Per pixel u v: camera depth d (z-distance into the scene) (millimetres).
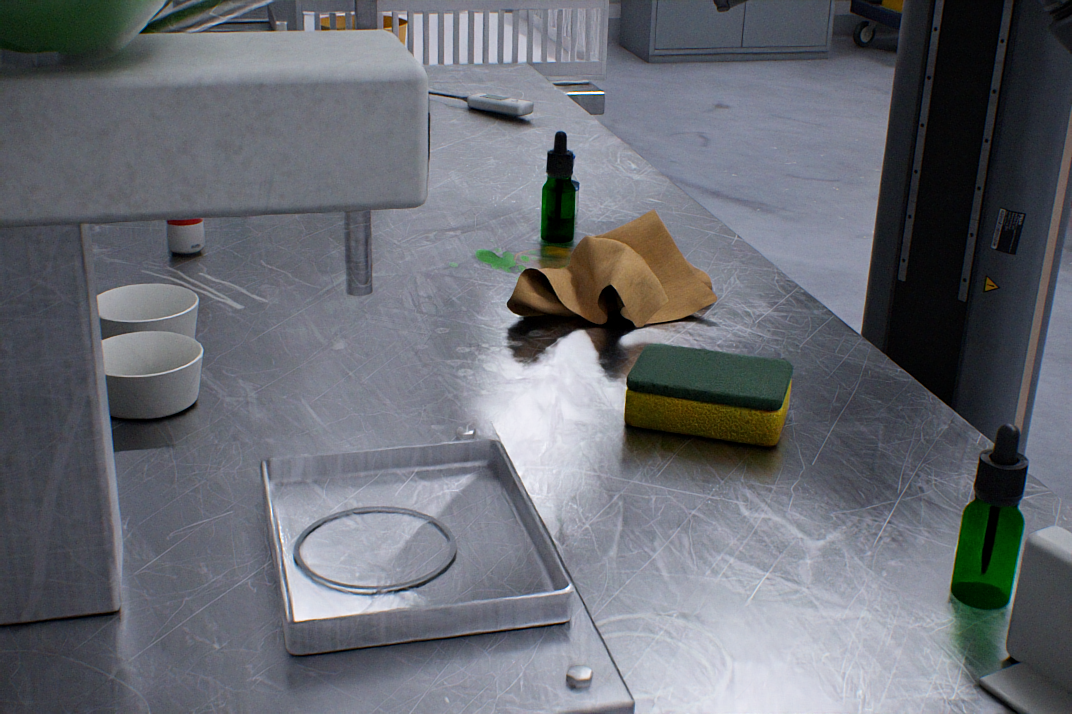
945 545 729
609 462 806
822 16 6450
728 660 629
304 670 594
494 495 735
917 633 654
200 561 673
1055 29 1179
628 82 5940
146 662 596
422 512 713
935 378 1831
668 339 983
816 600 677
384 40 600
